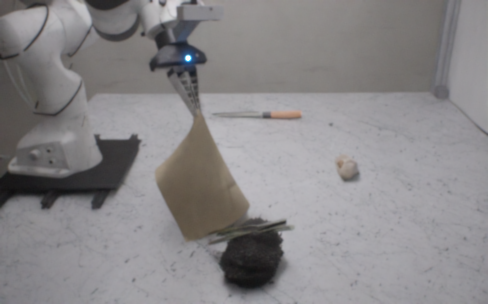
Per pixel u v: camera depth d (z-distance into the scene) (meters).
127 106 1.791
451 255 0.988
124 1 0.962
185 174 0.984
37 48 1.109
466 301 0.872
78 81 1.218
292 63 2.389
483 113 1.558
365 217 1.113
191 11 0.886
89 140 1.282
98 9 0.961
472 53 1.643
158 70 0.961
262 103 1.810
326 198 1.190
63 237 1.054
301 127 1.597
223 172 1.028
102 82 2.463
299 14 2.292
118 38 1.076
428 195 1.200
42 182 1.219
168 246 1.020
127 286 0.911
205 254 0.994
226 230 0.956
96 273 0.946
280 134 1.547
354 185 1.247
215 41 2.357
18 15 1.093
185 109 1.759
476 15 1.617
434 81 1.852
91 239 1.046
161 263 0.970
